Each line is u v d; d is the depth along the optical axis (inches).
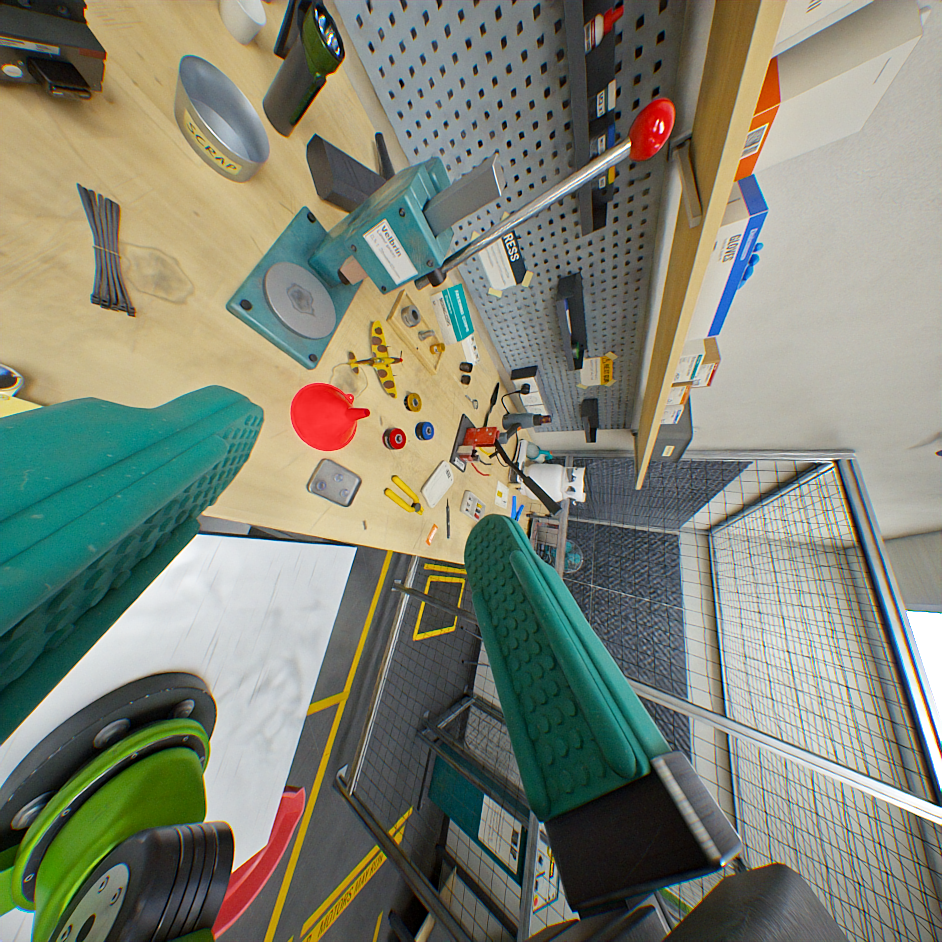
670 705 37.40
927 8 11.78
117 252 9.69
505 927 76.54
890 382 28.34
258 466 13.98
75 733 10.87
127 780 10.08
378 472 21.17
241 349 13.20
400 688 74.28
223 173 12.23
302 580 20.33
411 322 22.26
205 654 15.52
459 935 38.32
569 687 2.20
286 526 15.27
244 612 17.14
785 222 19.31
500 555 3.49
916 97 13.88
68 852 8.60
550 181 19.64
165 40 10.70
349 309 18.48
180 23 11.05
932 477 40.28
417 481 25.44
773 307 24.54
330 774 55.91
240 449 2.39
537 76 15.58
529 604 2.82
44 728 11.10
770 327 26.22
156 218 10.65
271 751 18.74
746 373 31.64
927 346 24.37
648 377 34.01
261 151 12.69
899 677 30.22
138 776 10.23
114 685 12.66
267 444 14.32
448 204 8.53
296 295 14.19
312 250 15.31
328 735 55.27
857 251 19.77
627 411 42.03
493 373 40.59
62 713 11.46
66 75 7.69
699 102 14.67
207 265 12.02
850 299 22.56
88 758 11.06
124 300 10.02
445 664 94.67
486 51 15.22
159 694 12.79
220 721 16.21
